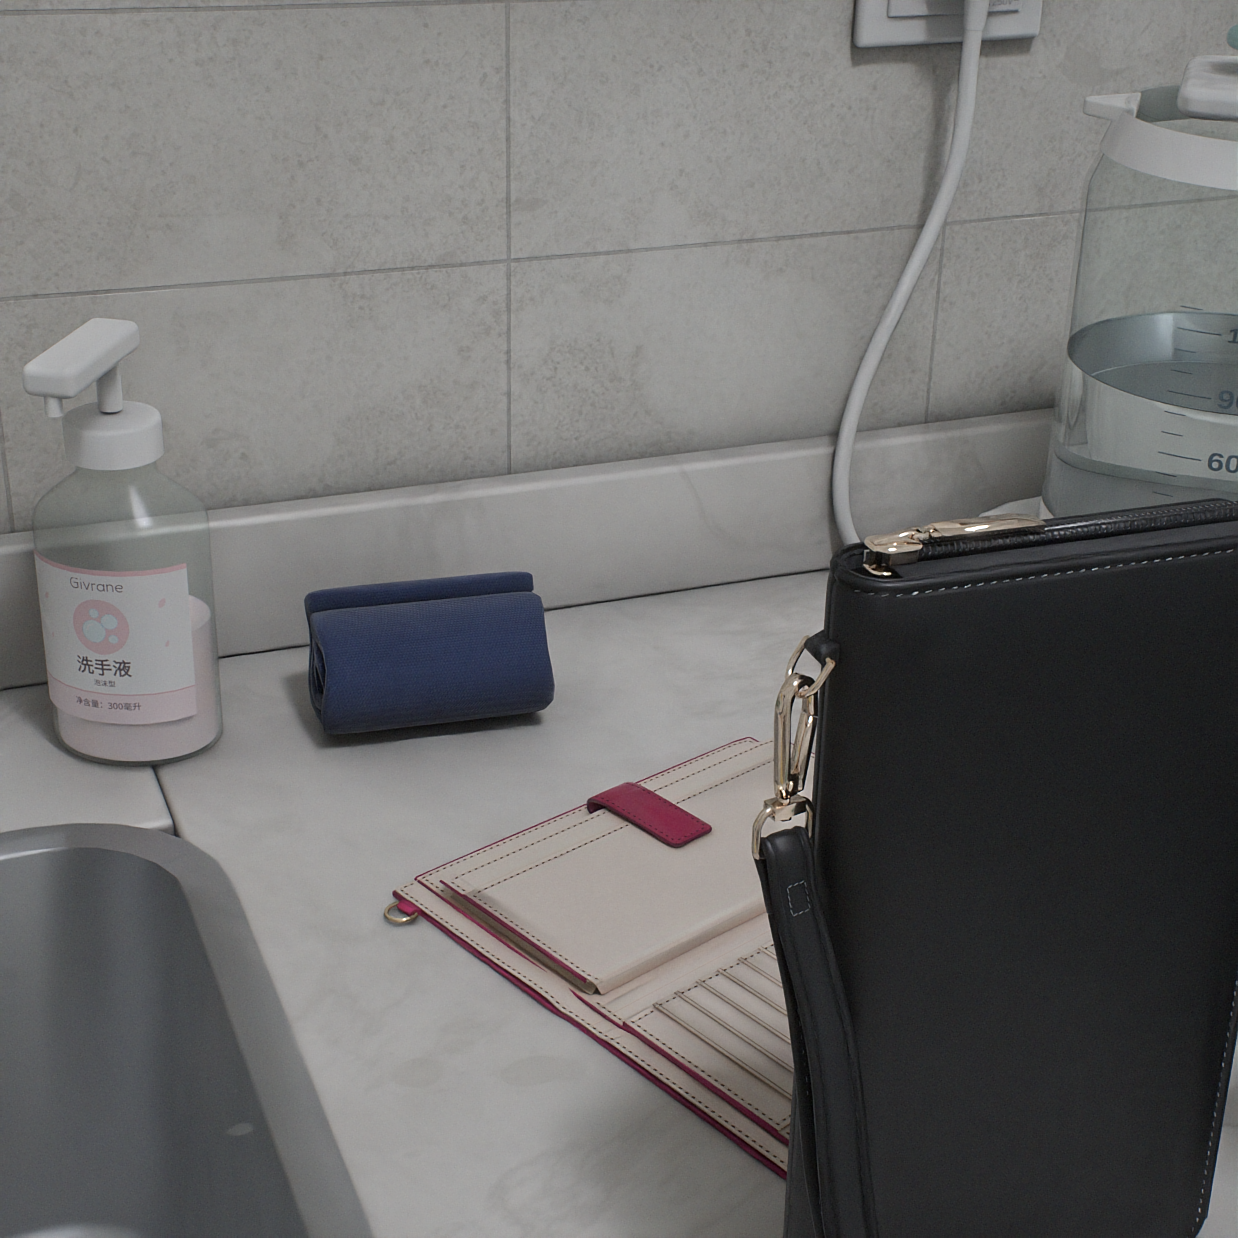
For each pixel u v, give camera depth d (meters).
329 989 0.627
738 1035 0.602
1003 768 0.443
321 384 0.812
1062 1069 0.486
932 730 0.432
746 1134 0.567
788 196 0.856
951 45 0.857
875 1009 0.459
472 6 0.774
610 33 0.799
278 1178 0.558
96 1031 0.718
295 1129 0.567
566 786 0.741
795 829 0.445
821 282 0.879
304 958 0.641
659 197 0.834
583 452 0.869
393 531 0.830
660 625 0.865
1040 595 0.428
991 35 0.854
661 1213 0.542
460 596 0.775
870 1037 0.462
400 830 0.711
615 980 0.624
